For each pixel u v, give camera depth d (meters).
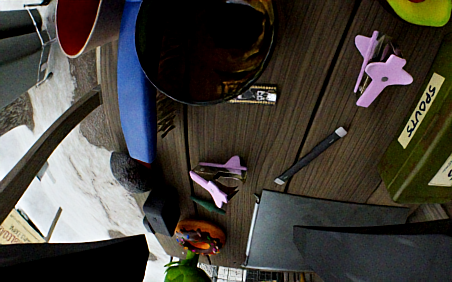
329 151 0.226
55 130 0.284
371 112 0.201
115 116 0.148
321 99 0.187
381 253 0.052
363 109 0.198
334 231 0.069
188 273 0.269
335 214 0.292
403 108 0.203
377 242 0.054
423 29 0.150
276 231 0.277
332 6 0.133
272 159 0.221
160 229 0.207
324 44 0.153
